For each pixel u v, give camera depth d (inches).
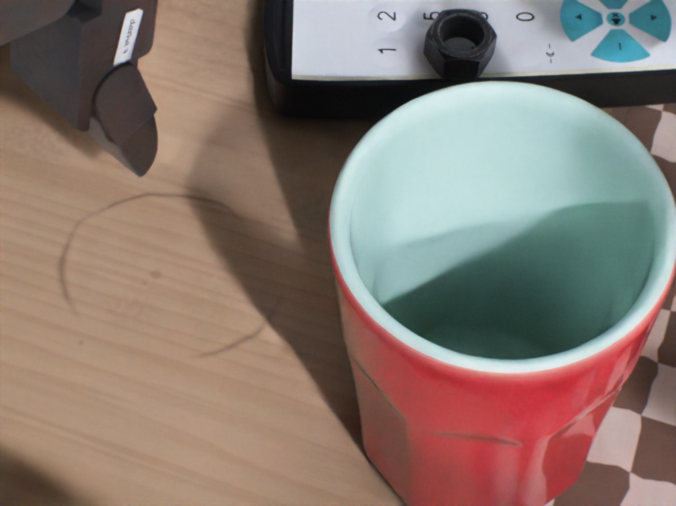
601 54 17.38
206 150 17.61
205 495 15.19
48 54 12.08
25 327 16.27
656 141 17.66
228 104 17.99
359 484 15.27
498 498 13.84
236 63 18.35
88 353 16.09
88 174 17.41
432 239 13.95
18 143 17.65
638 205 12.02
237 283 16.59
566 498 15.14
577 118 12.16
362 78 17.15
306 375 15.96
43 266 16.70
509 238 14.05
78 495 15.18
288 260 16.76
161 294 16.51
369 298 11.14
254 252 16.82
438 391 11.31
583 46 17.44
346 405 15.76
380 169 12.34
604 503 15.11
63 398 15.79
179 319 16.33
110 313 16.37
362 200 12.25
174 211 17.12
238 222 17.05
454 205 13.66
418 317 15.12
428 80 17.13
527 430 11.85
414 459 13.31
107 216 17.08
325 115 17.66
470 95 12.26
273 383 15.90
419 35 17.52
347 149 17.63
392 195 12.92
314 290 16.55
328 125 17.83
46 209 17.13
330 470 15.35
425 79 17.14
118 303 16.44
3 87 18.12
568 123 12.27
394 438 13.45
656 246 11.44
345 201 11.69
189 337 16.21
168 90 18.11
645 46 17.45
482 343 15.80
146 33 12.24
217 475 15.31
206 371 15.98
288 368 16.01
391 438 13.59
